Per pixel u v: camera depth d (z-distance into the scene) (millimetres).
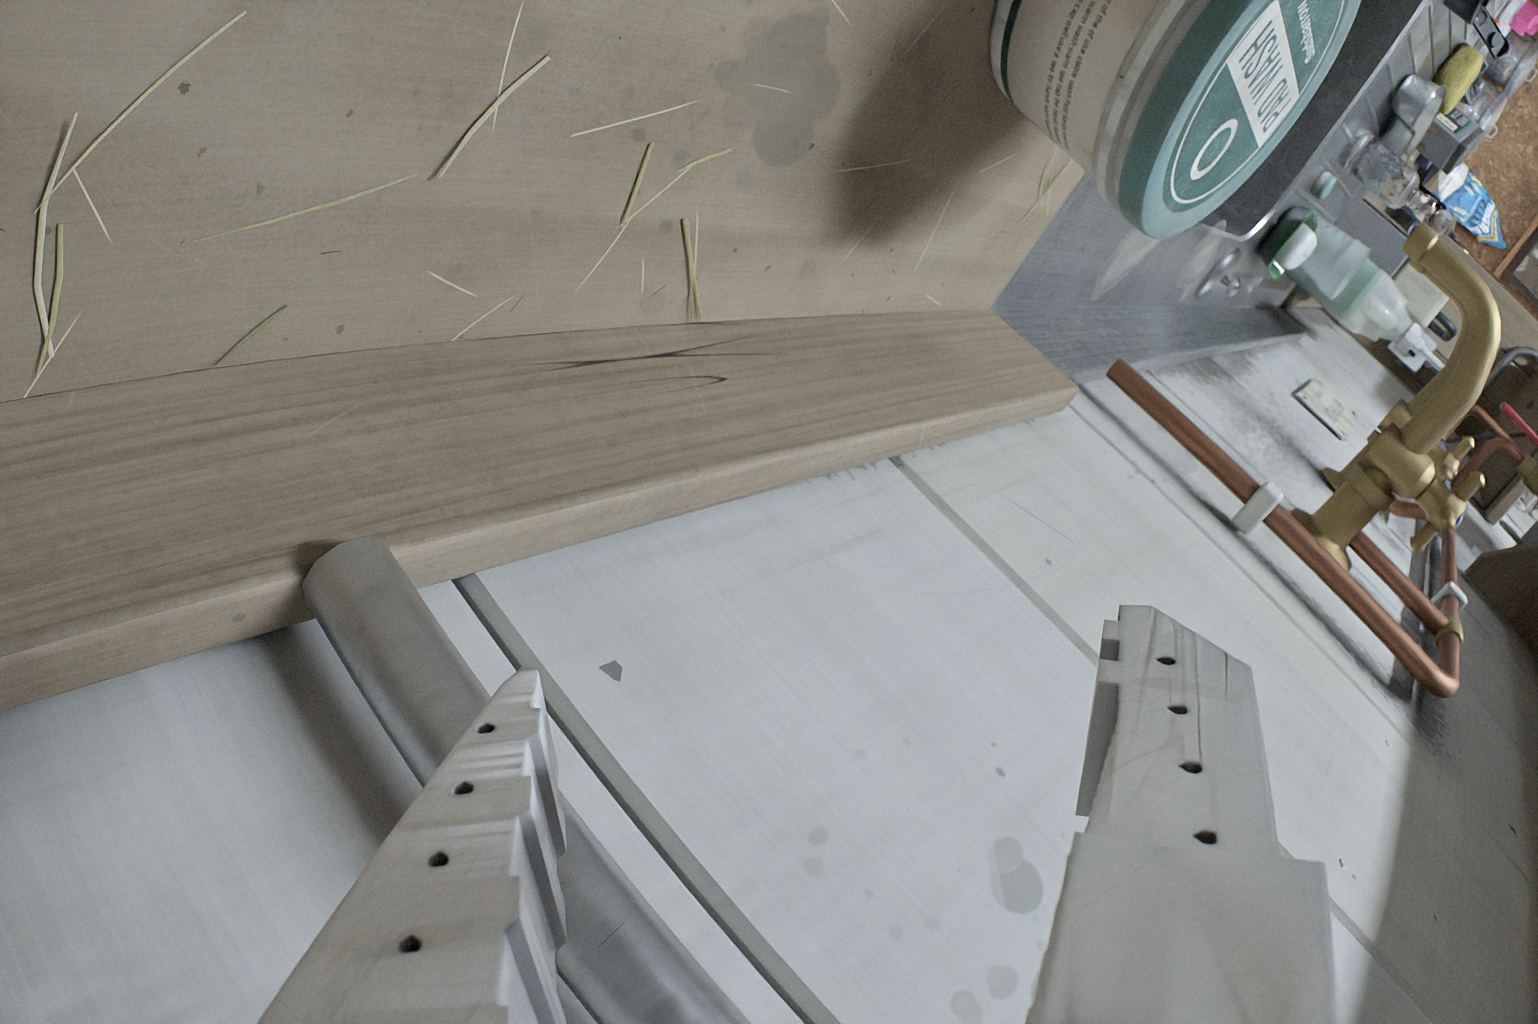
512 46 204
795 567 305
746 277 349
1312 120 857
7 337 153
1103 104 301
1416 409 730
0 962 109
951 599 337
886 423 361
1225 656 101
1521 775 548
